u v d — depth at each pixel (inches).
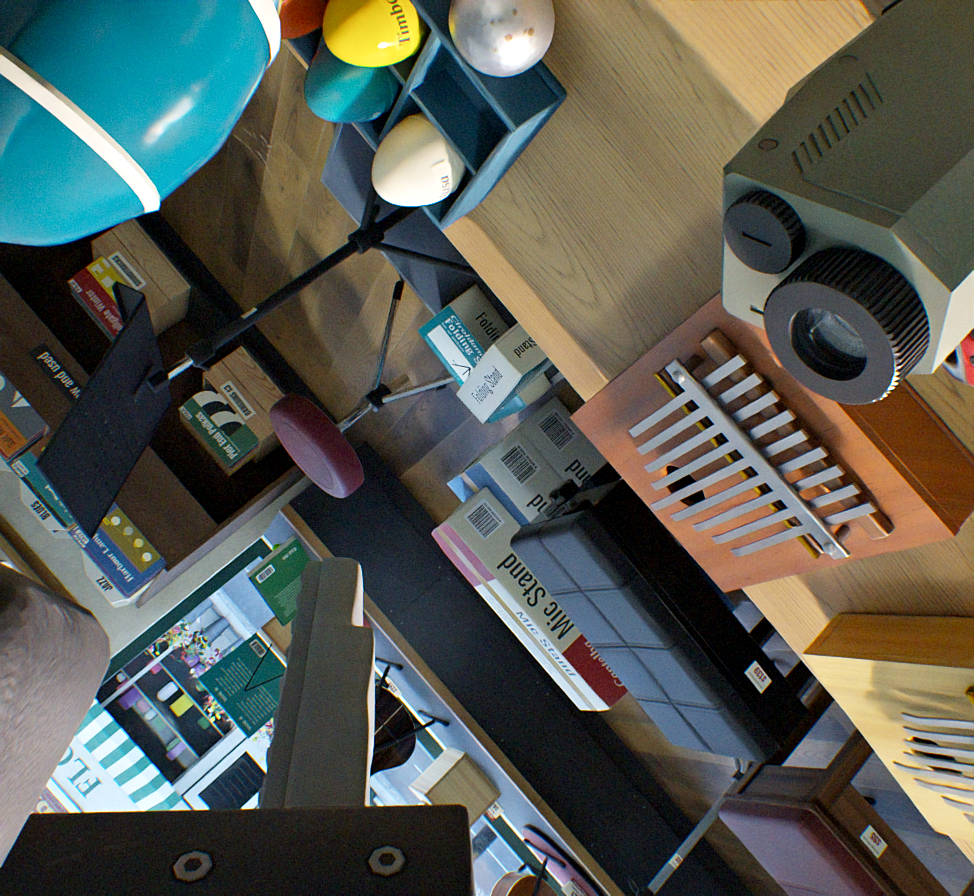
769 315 8.91
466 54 15.27
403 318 111.81
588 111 16.58
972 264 8.13
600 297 19.86
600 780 150.03
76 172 7.96
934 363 8.59
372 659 6.37
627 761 153.68
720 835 148.15
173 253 154.07
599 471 80.40
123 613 158.75
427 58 17.00
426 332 93.08
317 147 100.21
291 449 102.47
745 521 18.65
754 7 12.94
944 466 14.89
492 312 87.42
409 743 155.57
